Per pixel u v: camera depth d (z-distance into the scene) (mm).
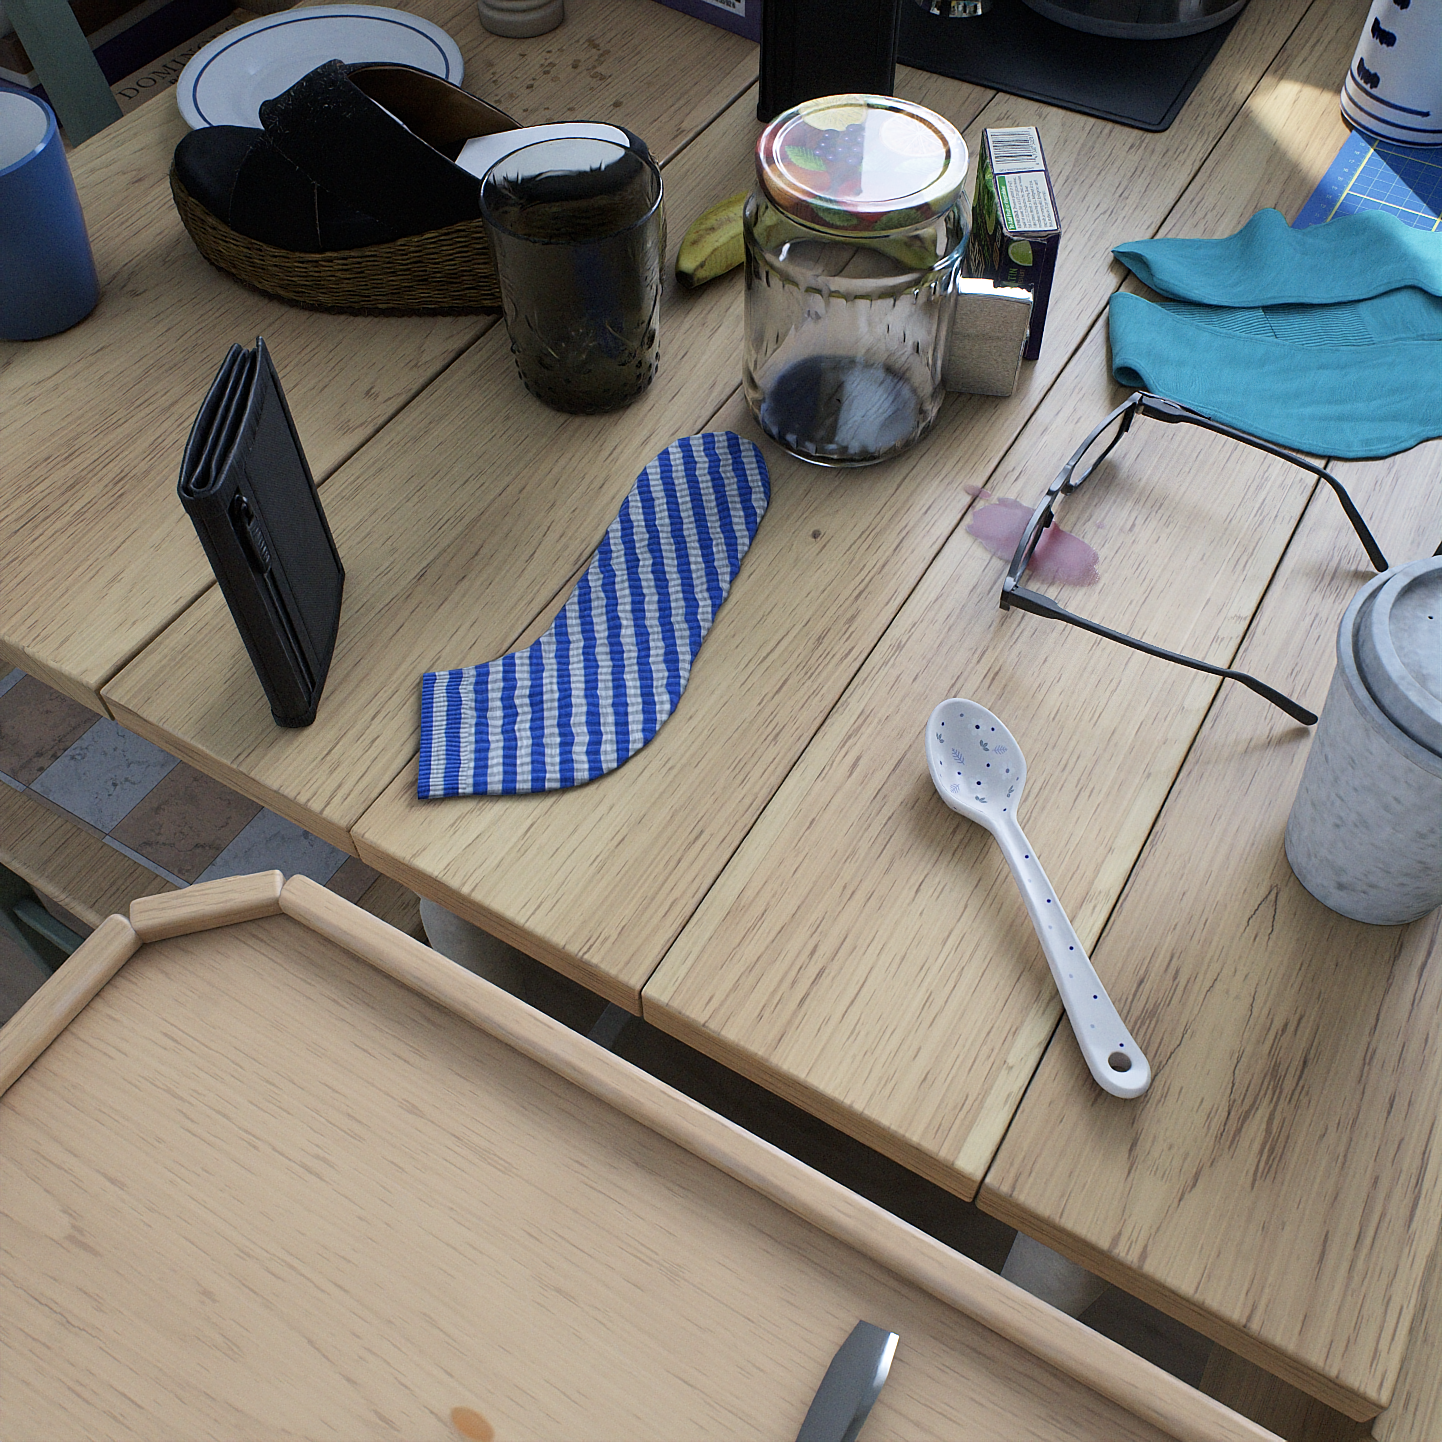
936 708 528
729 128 803
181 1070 467
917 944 492
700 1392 408
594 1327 419
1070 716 551
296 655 530
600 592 584
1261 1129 452
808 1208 429
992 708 554
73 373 677
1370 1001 479
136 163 784
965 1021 475
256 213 668
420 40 834
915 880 508
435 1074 466
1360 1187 441
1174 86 824
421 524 615
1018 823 522
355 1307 422
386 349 687
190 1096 462
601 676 557
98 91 898
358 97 632
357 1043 473
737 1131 442
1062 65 838
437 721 545
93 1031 476
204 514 453
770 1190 433
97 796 881
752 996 481
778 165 545
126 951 486
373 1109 459
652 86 830
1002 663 568
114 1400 407
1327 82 830
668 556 597
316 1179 445
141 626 581
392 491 628
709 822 523
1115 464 636
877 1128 455
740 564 600
